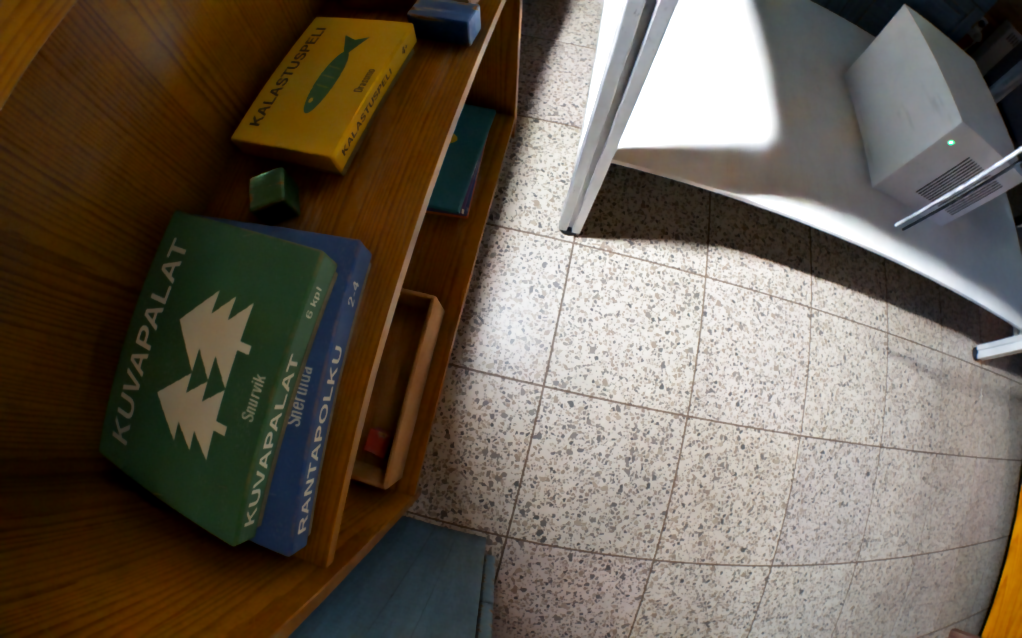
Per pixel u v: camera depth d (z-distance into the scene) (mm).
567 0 1031
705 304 806
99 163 239
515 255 832
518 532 704
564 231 830
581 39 985
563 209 795
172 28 260
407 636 322
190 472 240
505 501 719
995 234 608
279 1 388
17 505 145
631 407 759
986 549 589
